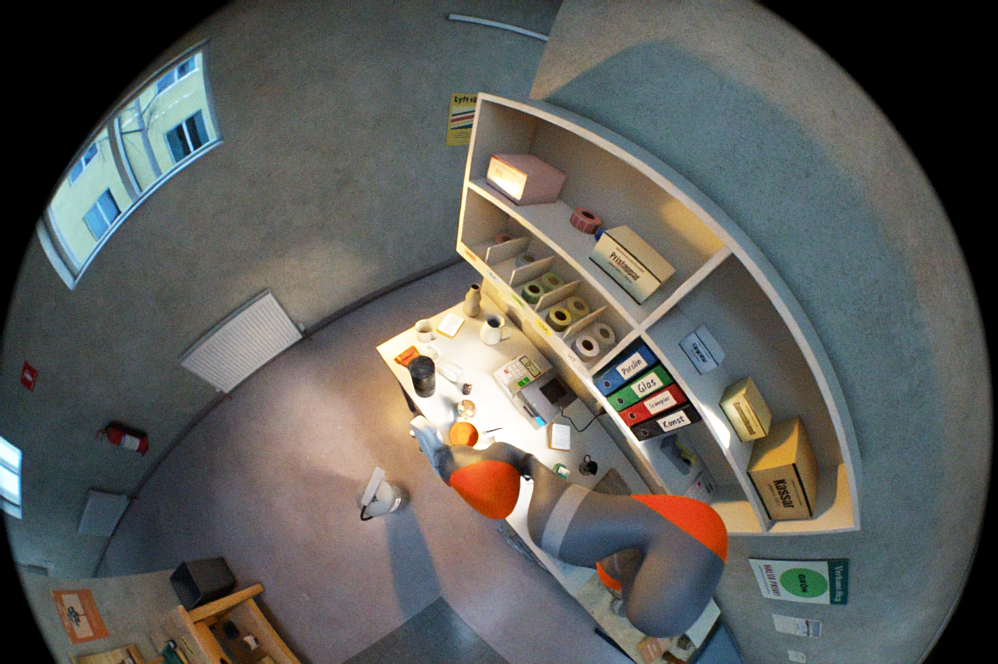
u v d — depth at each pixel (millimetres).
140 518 1010
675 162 333
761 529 468
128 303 434
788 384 414
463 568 1694
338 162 914
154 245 406
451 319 1183
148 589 523
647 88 215
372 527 1653
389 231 1645
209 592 924
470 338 1201
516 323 1266
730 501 663
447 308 2295
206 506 1343
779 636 642
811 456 374
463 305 1190
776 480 398
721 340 532
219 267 885
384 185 1260
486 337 1120
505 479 477
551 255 823
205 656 465
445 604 1590
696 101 171
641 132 327
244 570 1302
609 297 531
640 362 583
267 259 1126
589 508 364
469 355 1173
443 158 1302
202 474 1402
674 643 971
